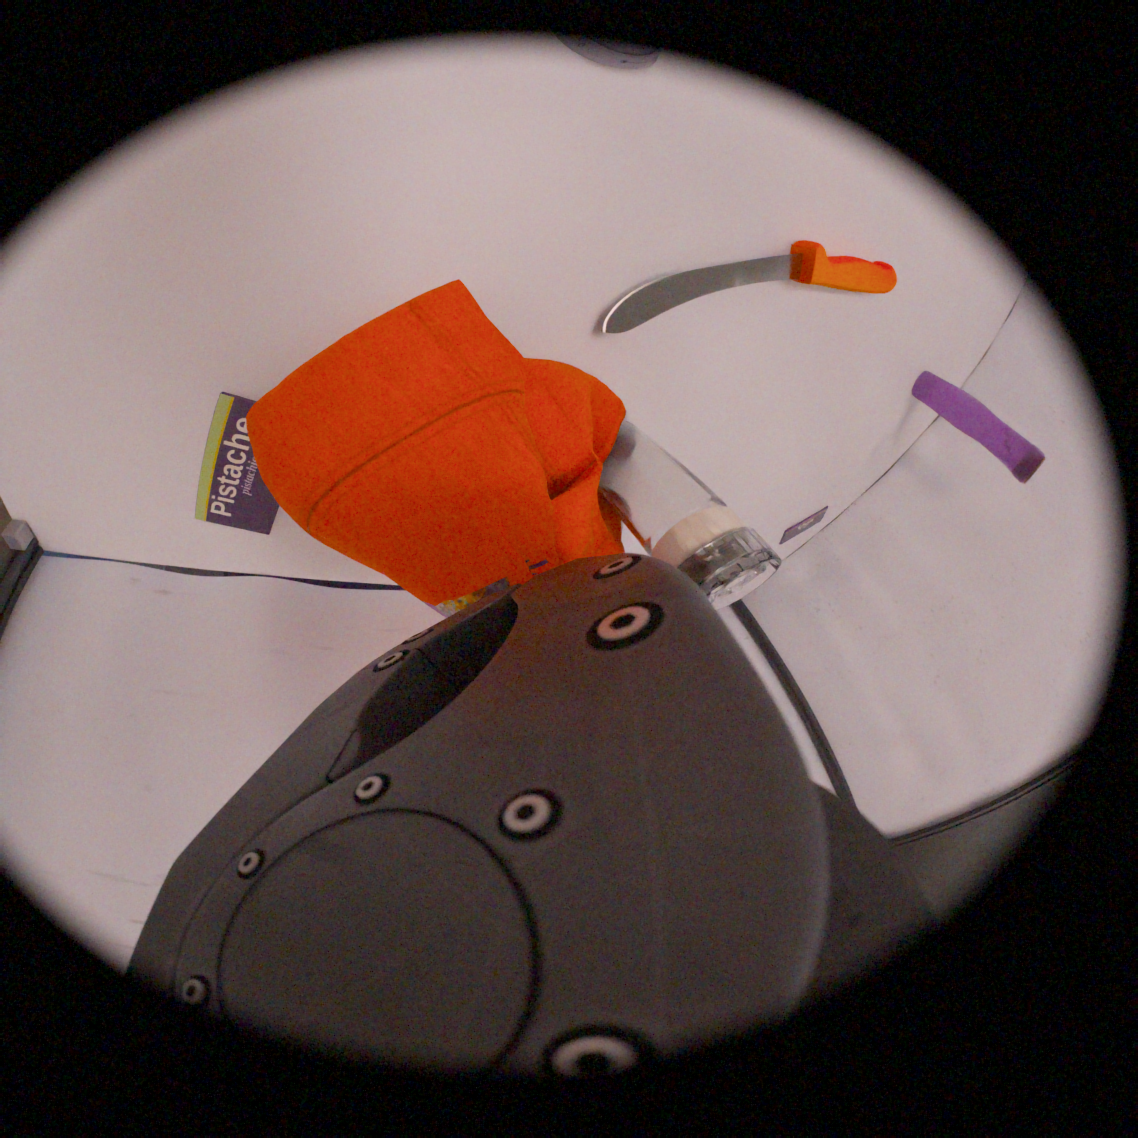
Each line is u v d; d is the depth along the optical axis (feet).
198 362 0.323
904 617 1.097
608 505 0.668
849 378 0.612
